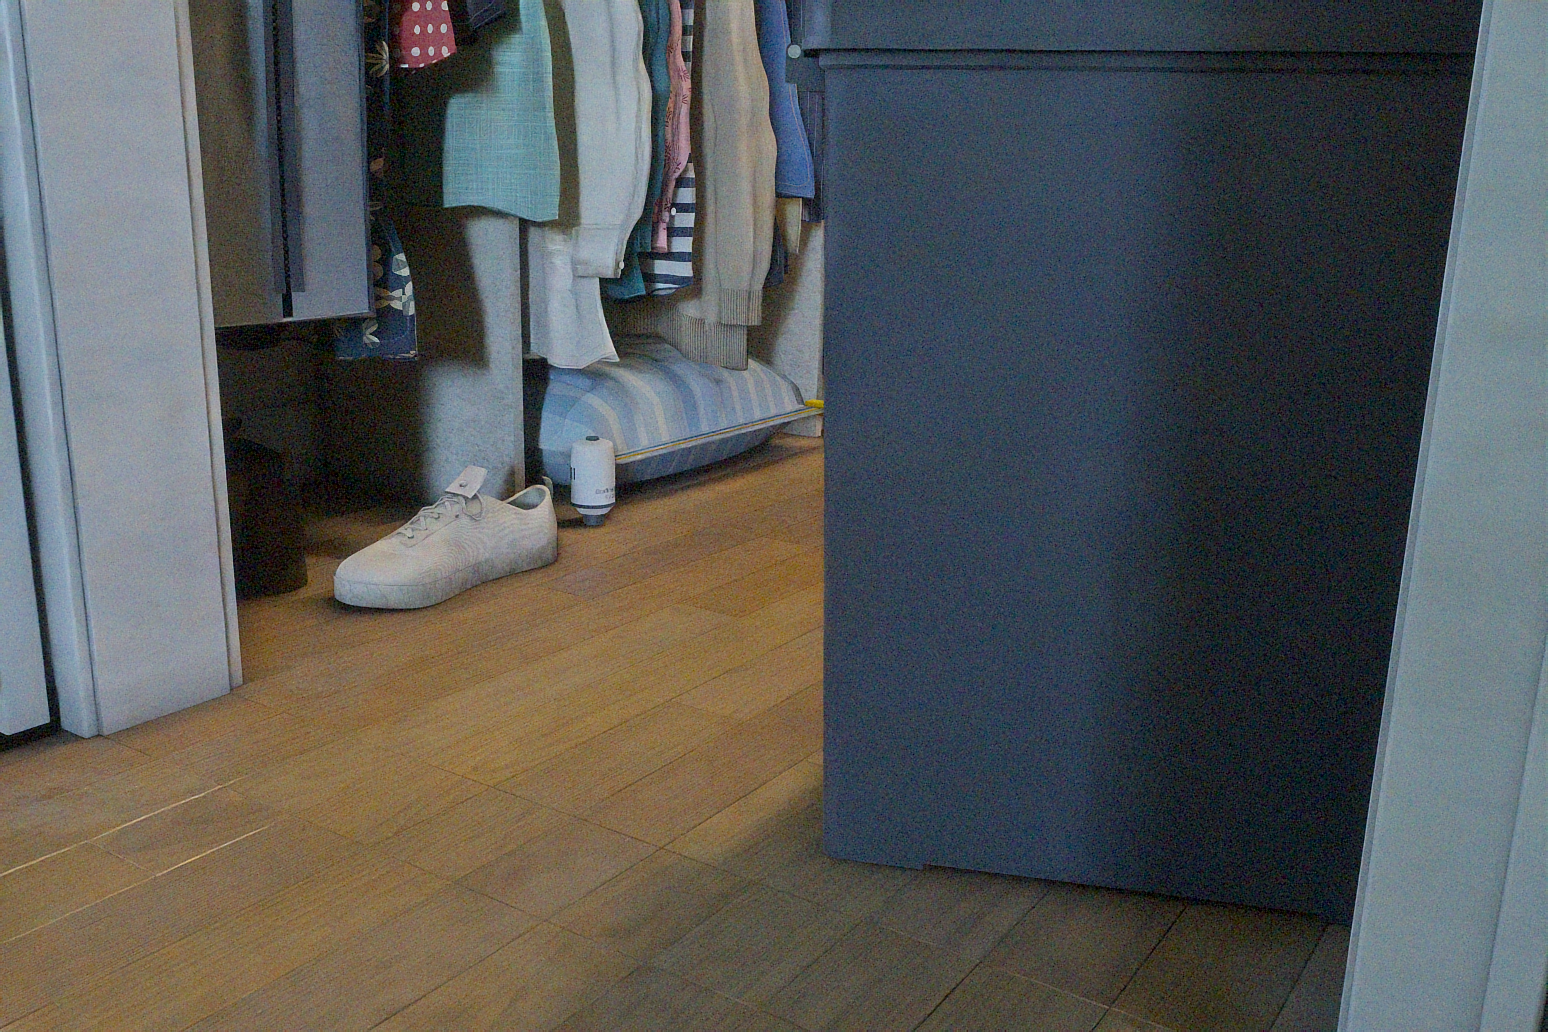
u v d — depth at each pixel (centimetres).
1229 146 80.2
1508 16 49.6
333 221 136.0
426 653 136.6
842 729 95.4
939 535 90.2
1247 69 78.7
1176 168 81.2
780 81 201.5
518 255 177.4
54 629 114.4
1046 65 80.9
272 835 100.1
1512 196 50.6
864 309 87.4
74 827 100.6
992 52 81.4
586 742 117.0
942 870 97.3
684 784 109.6
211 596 122.3
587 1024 79.3
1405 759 56.7
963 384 87.3
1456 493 53.7
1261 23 77.2
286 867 95.7
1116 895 94.6
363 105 135.8
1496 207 51.0
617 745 116.5
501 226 175.8
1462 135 77.4
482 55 159.4
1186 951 88.0
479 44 159.2
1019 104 82.1
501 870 96.0
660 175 176.4
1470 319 52.2
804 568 167.4
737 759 114.4
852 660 93.9
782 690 129.3
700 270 202.5
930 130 83.6
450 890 93.2
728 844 100.3
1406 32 75.8
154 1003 80.3
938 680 92.9
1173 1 77.9
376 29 140.4
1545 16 49.0
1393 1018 59.1
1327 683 87.3
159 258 113.2
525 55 158.8
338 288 137.9
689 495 201.6
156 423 115.3
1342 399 82.6
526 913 90.8
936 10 80.8
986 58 81.5
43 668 114.2
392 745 115.5
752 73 191.3
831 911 91.8
